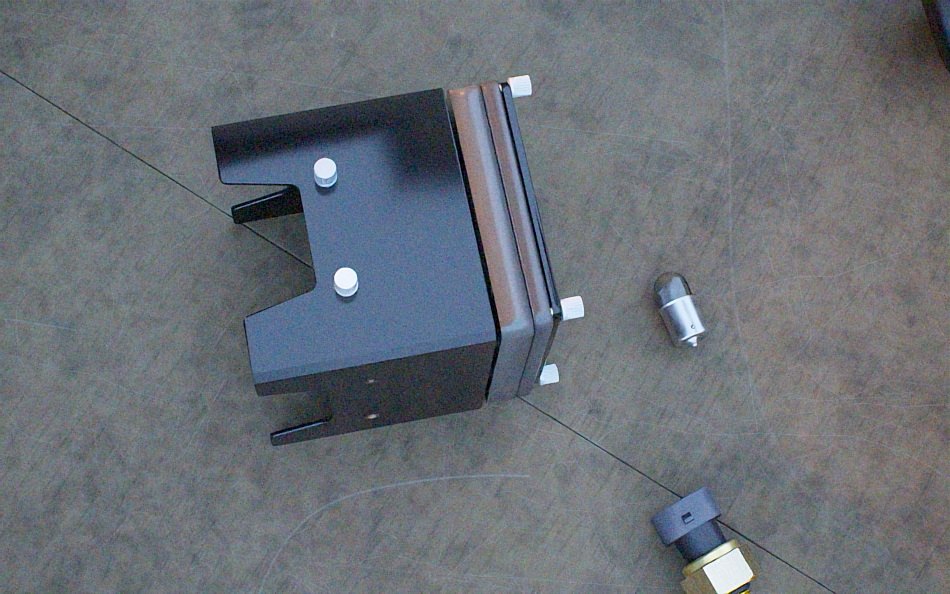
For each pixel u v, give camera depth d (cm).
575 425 65.7
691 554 62.5
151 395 65.1
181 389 65.2
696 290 67.7
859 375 67.0
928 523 65.3
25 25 69.6
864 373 67.1
